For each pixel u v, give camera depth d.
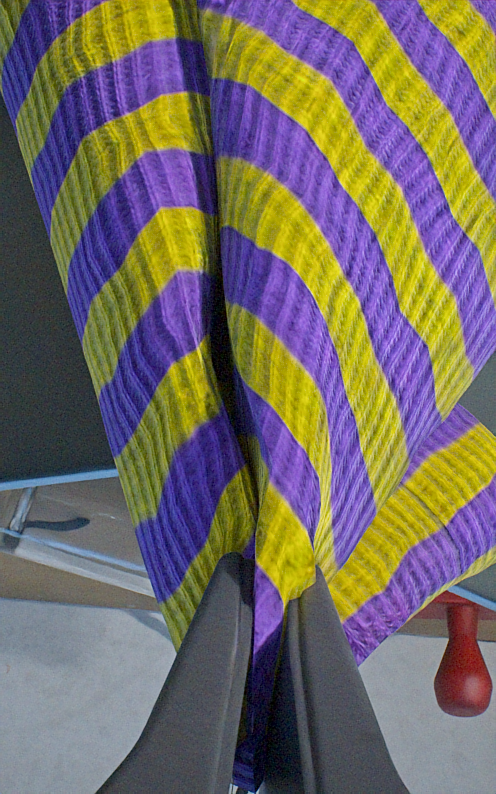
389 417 0.129
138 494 0.126
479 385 0.248
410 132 0.136
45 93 0.139
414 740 0.655
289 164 0.124
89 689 0.665
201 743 0.088
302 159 0.124
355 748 0.089
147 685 0.667
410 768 0.647
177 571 0.121
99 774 0.642
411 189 0.134
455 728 0.659
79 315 0.136
